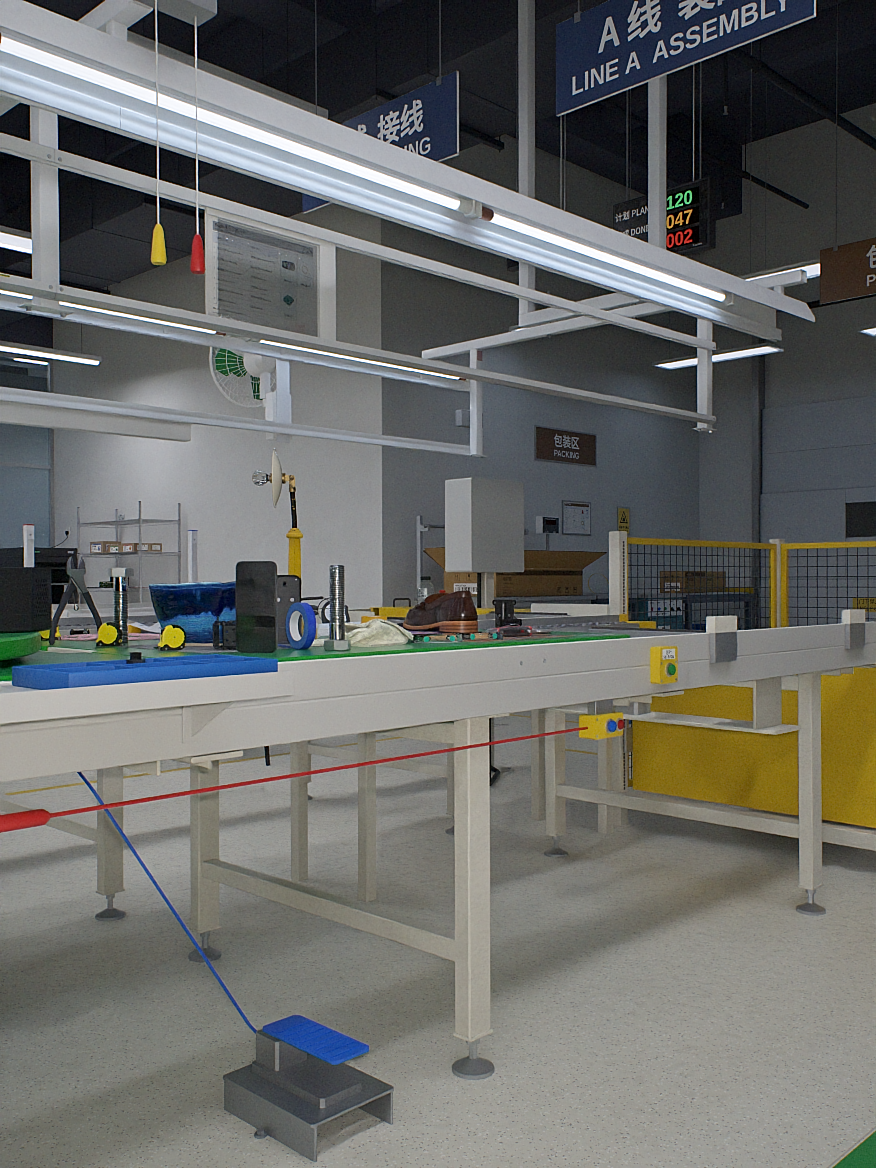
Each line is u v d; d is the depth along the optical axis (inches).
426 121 161.10
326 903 91.59
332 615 73.64
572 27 142.23
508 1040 86.22
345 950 107.24
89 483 458.84
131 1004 93.97
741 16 125.38
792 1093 77.40
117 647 78.08
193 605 76.66
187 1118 74.07
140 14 76.87
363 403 337.35
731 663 103.77
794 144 430.21
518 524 209.61
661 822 163.22
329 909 91.32
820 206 422.86
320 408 351.98
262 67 336.90
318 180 91.02
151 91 78.56
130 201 311.91
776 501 431.09
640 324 141.97
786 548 193.25
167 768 212.16
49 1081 79.72
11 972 101.91
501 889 128.10
